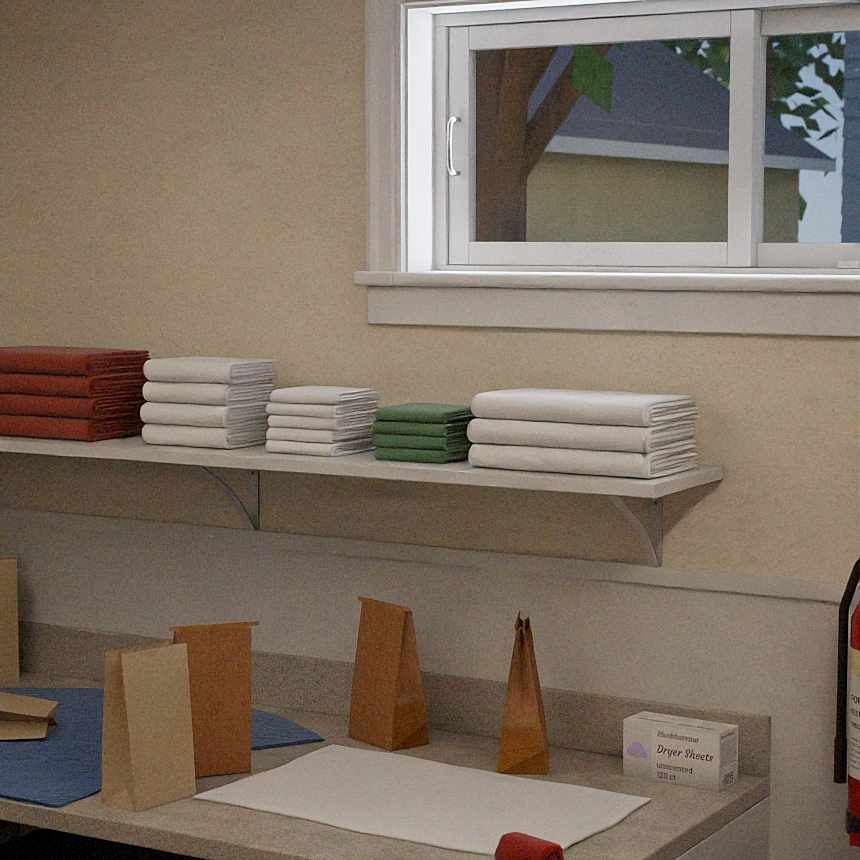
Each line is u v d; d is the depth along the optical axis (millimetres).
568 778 3294
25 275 4039
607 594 3437
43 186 3996
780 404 3253
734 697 3334
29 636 4087
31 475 4076
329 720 3685
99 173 3922
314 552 3737
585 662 3469
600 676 3457
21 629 4097
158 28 3820
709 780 3220
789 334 3220
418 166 3599
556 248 3548
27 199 4020
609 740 3438
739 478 3300
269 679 3791
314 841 2956
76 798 3172
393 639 3477
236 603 3838
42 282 4018
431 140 3634
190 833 2996
